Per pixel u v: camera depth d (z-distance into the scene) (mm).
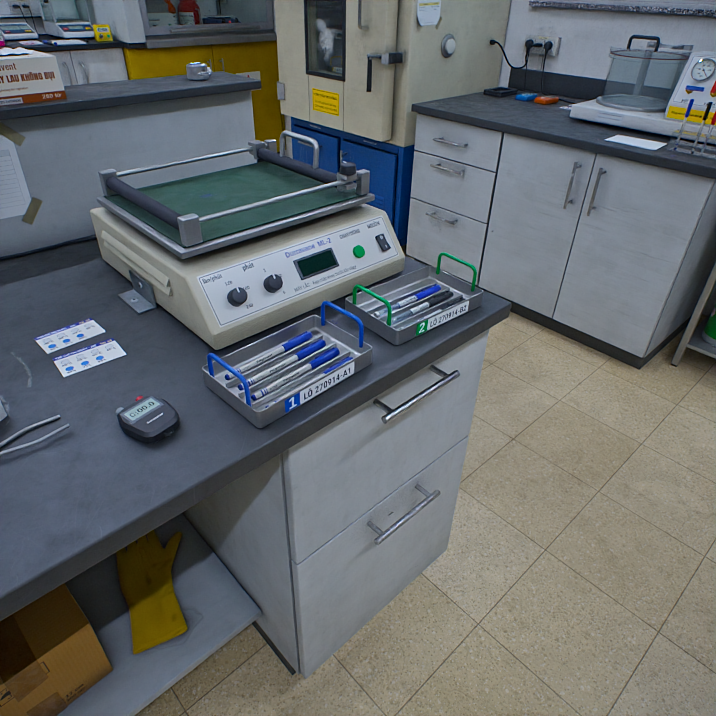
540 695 1152
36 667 863
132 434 627
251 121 1258
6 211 997
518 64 2679
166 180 1180
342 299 916
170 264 778
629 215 1869
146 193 936
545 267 2188
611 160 1843
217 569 1181
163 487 575
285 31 2660
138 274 885
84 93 1020
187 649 1041
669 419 1888
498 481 1640
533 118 2138
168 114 1122
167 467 598
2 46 2903
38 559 502
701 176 1667
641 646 1241
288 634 1035
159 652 1035
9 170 972
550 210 2077
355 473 856
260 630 1229
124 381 722
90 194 1085
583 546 1457
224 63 3644
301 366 751
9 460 602
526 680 1176
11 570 493
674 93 1846
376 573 1092
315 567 901
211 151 1223
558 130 1976
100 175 901
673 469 1694
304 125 2947
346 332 780
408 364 773
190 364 756
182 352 779
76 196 1069
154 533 1238
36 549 511
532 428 1836
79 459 606
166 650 1038
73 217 1082
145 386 714
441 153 2347
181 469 596
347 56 2430
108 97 998
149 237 854
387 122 2456
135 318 853
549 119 2129
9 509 548
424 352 792
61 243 1066
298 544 830
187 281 749
